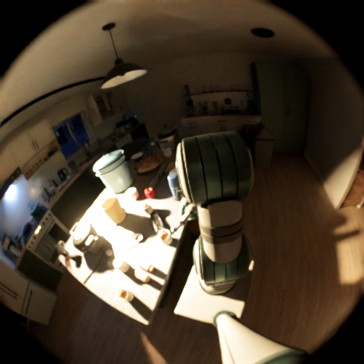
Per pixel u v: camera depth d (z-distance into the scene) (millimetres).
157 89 2839
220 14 357
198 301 449
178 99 2934
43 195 1563
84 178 2078
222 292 431
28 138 1039
